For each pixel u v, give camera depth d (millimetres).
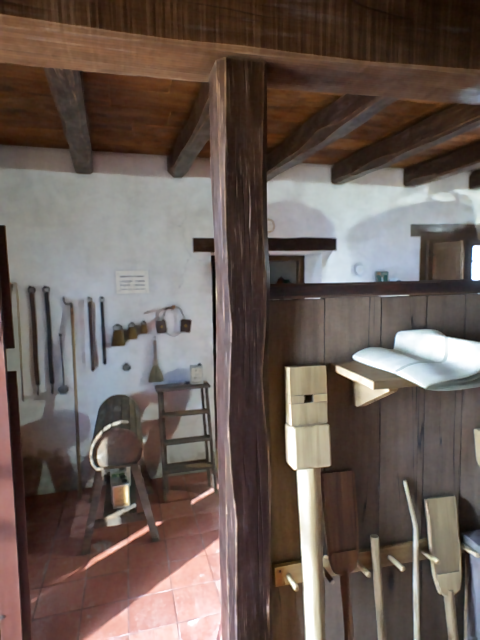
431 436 1596
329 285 1430
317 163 4045
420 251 4431
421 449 1592
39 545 2989
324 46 1268
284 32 1237
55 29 1114
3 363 1824
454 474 1636
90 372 3701
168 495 3621
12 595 1923
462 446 1633
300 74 1361
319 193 4094
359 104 2312
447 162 3757
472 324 1591
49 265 3537
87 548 2876
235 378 1339
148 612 2373
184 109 2712
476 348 1212
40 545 2989
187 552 2872
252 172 1289
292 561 1504
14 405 1898
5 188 3405
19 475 1931
